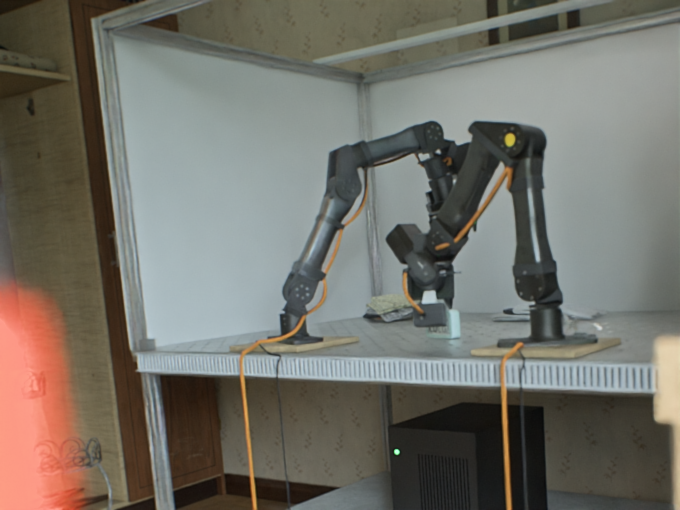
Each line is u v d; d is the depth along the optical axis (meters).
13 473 0.114
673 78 2.287
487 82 2.591
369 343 1.971
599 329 1.990
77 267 3.195
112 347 3.177
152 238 2.189
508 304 2.676
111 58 2.041
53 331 3.345
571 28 2.520
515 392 2.864
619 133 2.392
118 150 2.064
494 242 2.668
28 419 0.120
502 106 2.576
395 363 1.659
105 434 3.271
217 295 2.373
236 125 2.405
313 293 1.975
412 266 1.748
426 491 2.121
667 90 2.301
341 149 1.947
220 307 2.383
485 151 1.611
